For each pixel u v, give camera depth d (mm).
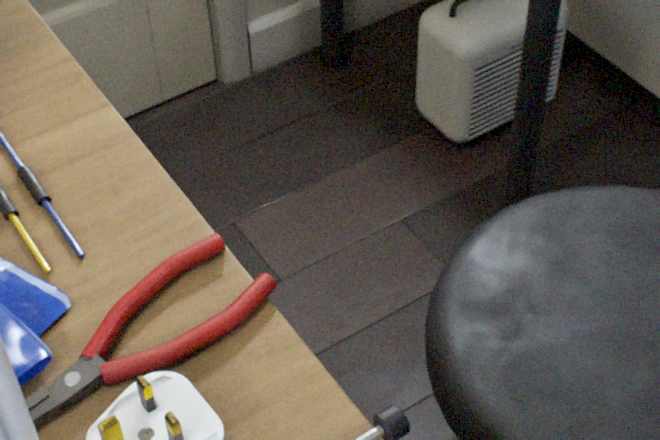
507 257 957
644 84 1870
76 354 530
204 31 1906
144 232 582
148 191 602
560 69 1988
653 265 946
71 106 651
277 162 1851
